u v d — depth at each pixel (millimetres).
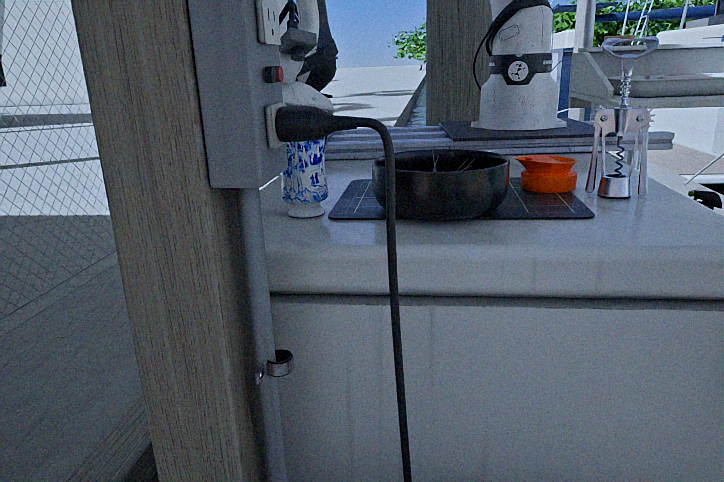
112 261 3166
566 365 550
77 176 5867
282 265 554
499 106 1078
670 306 526
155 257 462
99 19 407
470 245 535
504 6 1029
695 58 1886
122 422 1449
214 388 496
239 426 514
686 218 592
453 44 2015
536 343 546
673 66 1902
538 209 638
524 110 1058
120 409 1764
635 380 546
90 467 1287
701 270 504
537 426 575
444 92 2084
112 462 1301
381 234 578
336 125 446
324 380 590
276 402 540
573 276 521
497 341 551
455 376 569
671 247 510
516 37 1029
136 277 471
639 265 510
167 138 429
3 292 2771
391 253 478
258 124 423
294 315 570
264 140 437
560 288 526
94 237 3646
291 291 568
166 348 489
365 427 602
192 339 483
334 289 557
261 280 498
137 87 419
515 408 572
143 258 464
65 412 1760
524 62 1034
